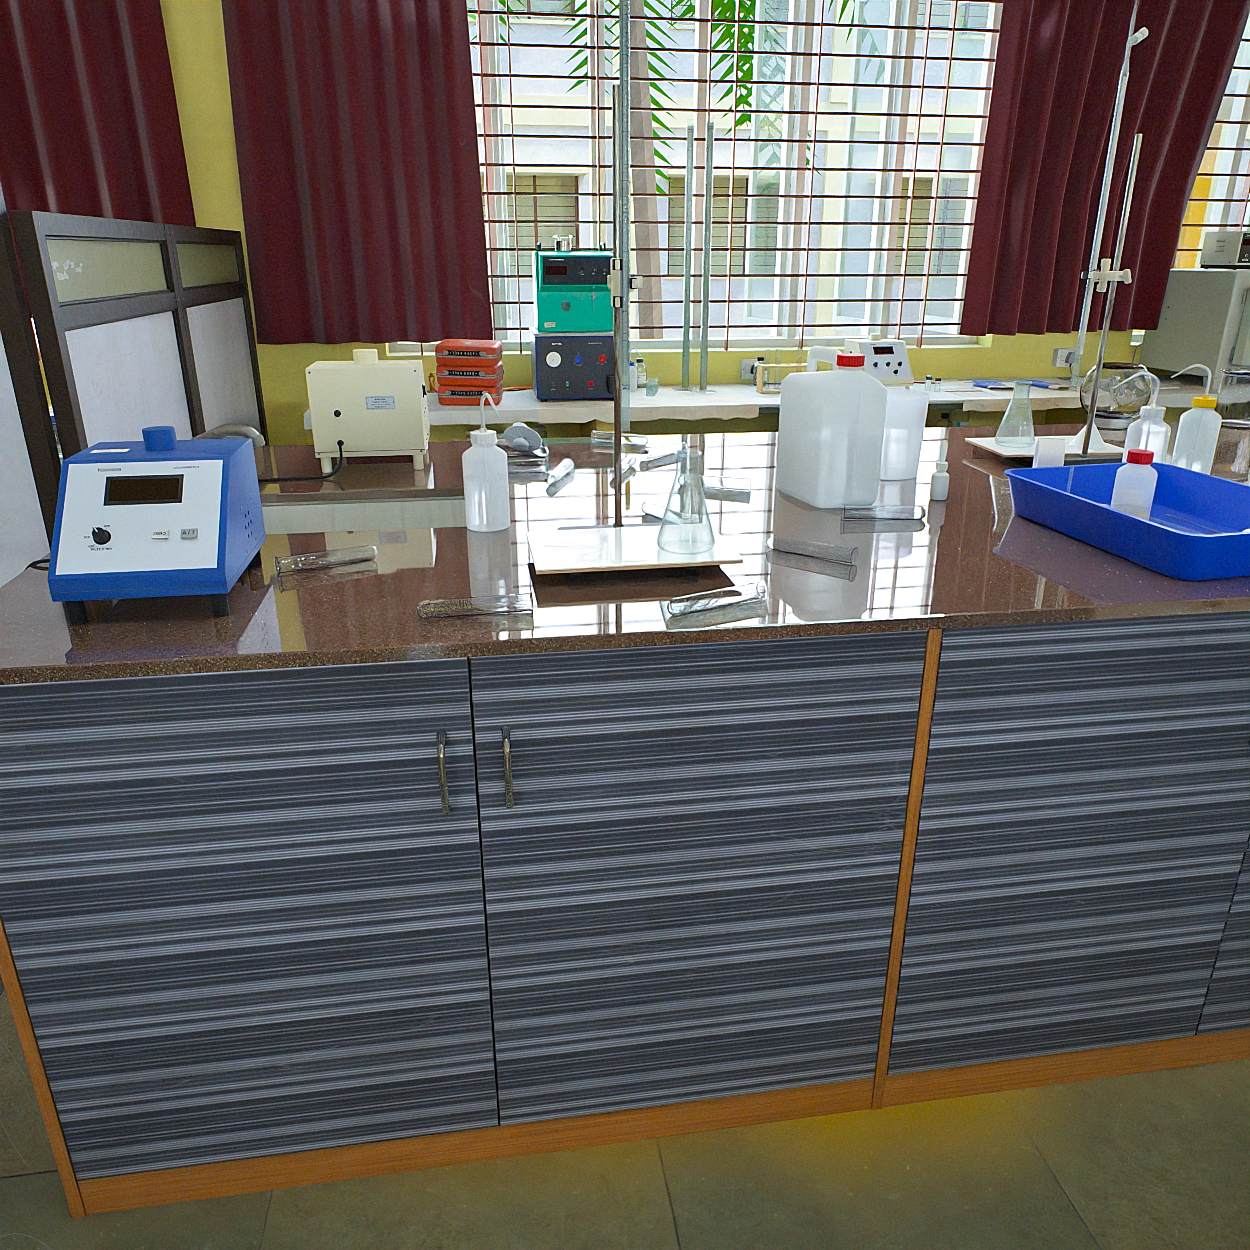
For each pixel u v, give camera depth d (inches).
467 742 49.23
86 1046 52.19
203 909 50.31
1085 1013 63.25
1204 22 170.23
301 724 47.48
